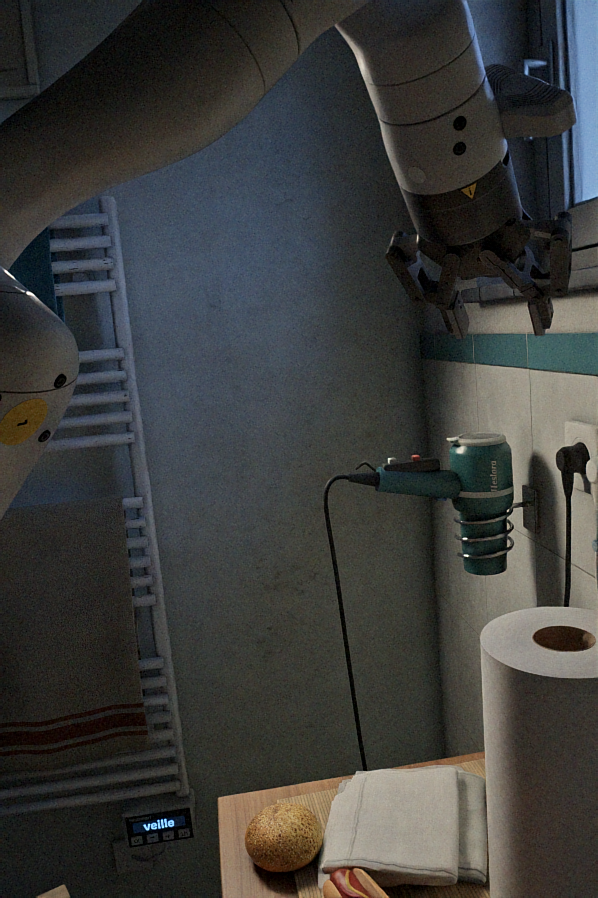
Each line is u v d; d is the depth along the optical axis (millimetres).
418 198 467
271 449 1456
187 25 310
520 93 452
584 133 1031
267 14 320
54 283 1287
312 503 1486
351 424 1473
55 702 1360
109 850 1533
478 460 963
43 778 1487
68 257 1345
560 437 922
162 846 1550
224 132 350
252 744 1545
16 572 1314
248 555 1482
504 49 1113
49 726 1360
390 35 386
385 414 1481
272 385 1438
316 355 1442
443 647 1538
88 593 1347
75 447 1313
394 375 1471
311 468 1474
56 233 1336
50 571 1328
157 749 1428
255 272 1400
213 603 1486
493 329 1116
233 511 1463
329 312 1433
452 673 1493
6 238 345
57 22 1282
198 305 1393
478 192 454
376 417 1479
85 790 1505
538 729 493
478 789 699
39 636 1336
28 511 1311
